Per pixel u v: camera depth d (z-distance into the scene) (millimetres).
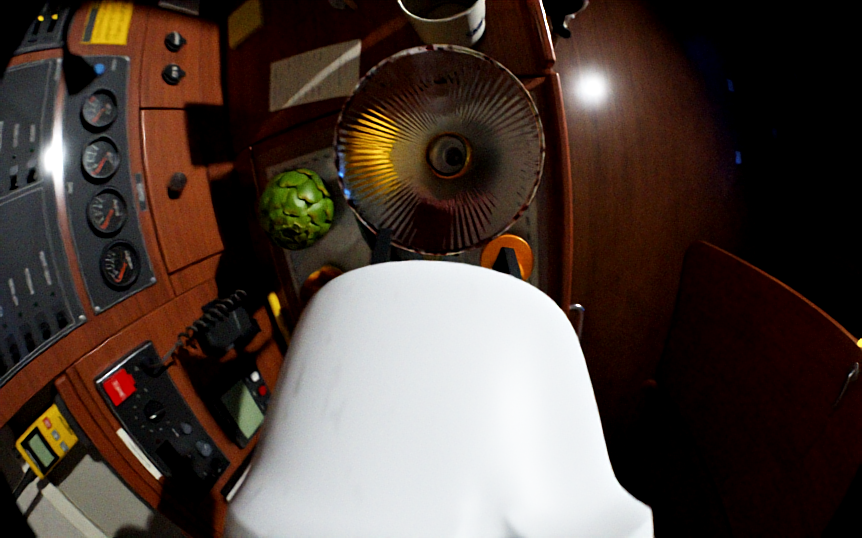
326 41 271
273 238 275
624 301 1111
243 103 322
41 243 79
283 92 306
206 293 318
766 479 245
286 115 320
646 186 914
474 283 52
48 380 73
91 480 123
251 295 407
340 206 354
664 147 830
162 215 246
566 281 302
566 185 264
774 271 795
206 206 318
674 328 1050
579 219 1036
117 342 175
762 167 659
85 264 139
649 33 644
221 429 301
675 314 1046
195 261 302
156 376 209
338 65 282
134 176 197
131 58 137
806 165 480
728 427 540
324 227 299
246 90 313
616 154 903
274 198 256
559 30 471
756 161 666
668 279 1021
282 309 445
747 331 536
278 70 294
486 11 228
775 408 326
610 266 1072
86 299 140
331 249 380
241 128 338
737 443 461
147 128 201
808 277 579
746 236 817
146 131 200
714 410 653
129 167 186
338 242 374
